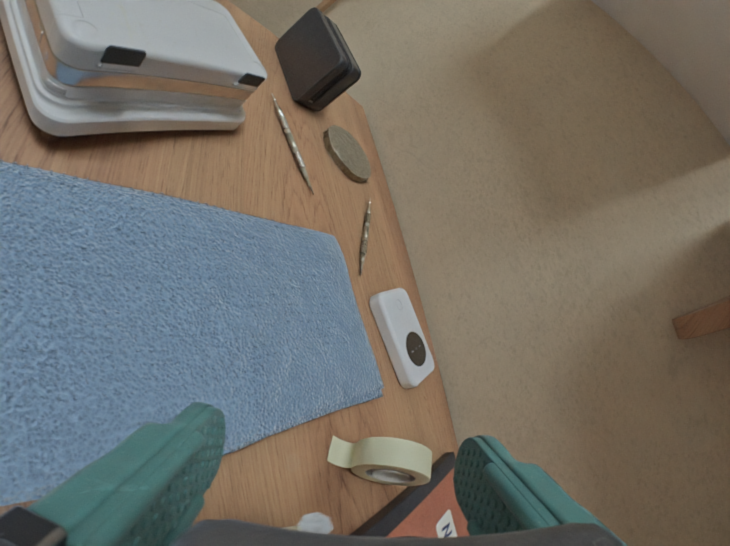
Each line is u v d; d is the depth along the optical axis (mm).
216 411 93
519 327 339
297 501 161
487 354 356
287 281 217
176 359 135
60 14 78
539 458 296
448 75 450
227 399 147
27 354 82
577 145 322
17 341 80
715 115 212
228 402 146
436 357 395
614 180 292
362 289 306
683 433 213
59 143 119
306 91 324
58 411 84
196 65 147
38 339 87
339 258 273
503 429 327
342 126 422
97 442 91
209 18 171
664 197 257
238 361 162
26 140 104
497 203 377
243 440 144
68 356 95
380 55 555
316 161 328
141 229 140
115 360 111
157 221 150
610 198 294
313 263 245
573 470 271
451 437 337
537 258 338
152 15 125
